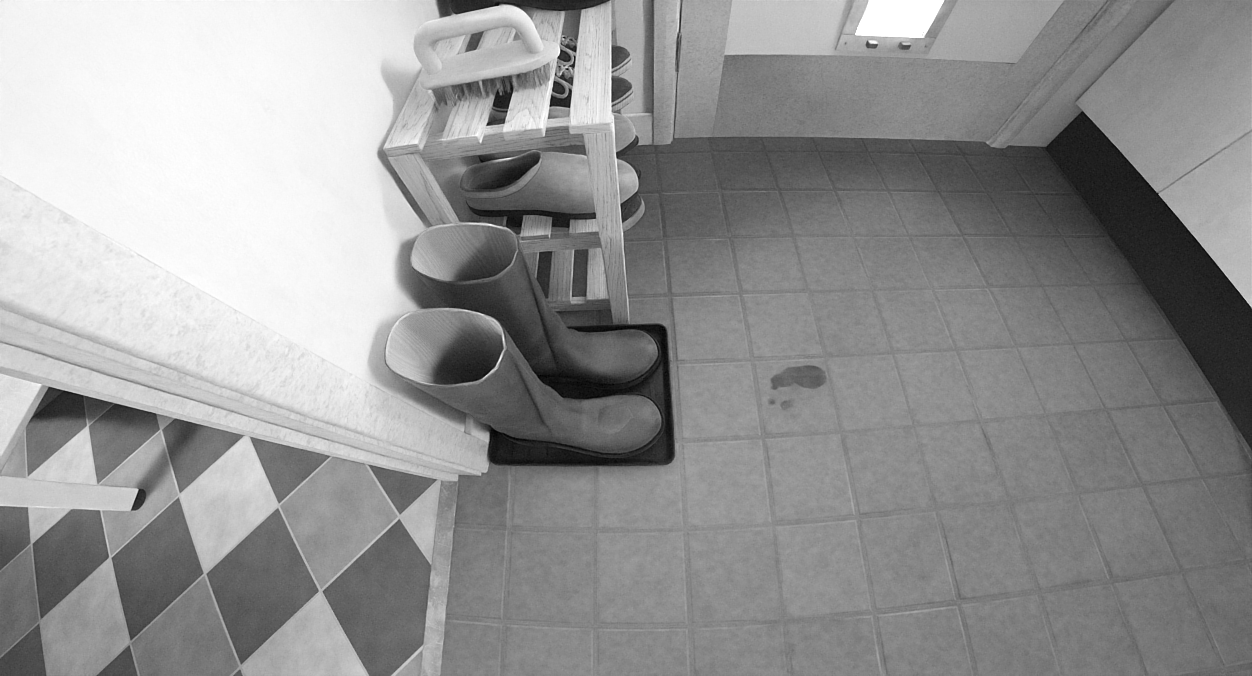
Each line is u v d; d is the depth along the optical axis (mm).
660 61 812
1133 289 739
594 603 574
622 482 657
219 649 553
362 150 381
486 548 620
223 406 256
